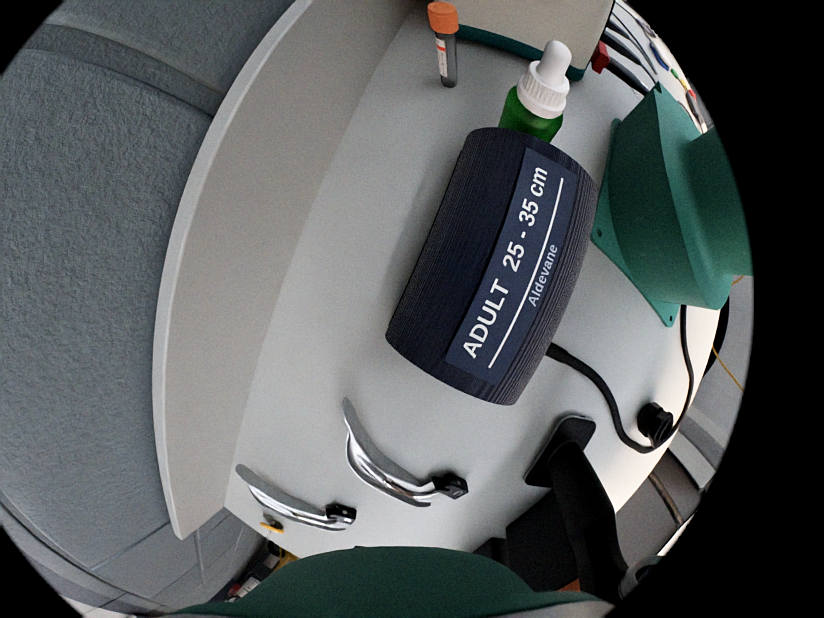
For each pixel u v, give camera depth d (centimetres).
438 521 16.8
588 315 12.1
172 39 5.2
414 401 17.1
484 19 8.5
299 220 18.0
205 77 8.2
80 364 8.5
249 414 22.9
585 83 8.8
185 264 10.8
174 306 11.1
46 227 5.1
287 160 13.7
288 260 19.1
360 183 17.2
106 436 10.7
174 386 13.0
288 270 19.8
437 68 13.9
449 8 6.3
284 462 22.0
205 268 12.1
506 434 14.7
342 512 19.1
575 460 9.8
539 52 8.6
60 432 6.9
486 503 15.2
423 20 13.2
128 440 12.8
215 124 9.2
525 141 8.6
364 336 18.0
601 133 9.6
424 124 15.1
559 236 8.5
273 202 14.6
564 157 7.9
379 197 16.8
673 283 5.5
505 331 9.8
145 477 15.1
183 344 12.7
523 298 9.4
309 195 17.5
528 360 10.1
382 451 18.2
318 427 20.1
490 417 15.1
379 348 17.7
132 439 13.2
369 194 17.0
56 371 6.9
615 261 10.5
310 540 22.6
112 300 9.8
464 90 13.5
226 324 15.7
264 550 162.2
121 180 7.8
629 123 6.2
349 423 15.9
